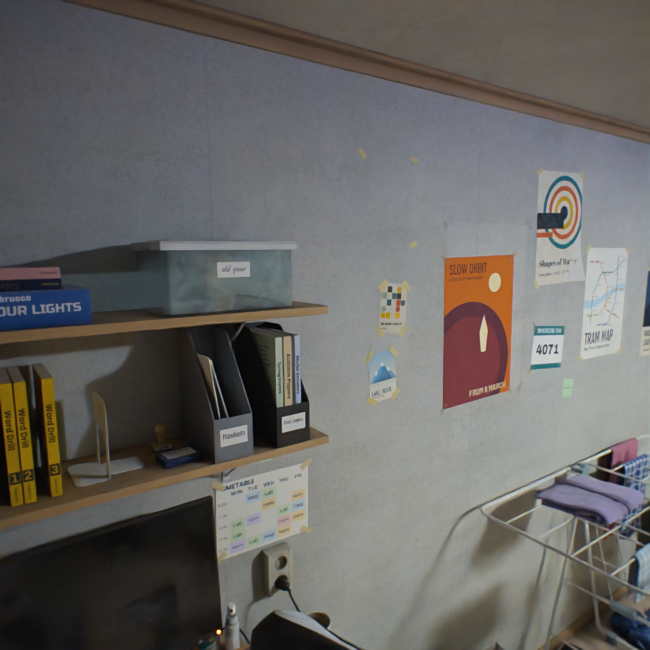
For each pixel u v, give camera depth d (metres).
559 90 1.666
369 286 1.465
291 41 1.222
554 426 2.117
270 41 1.192
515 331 1.888
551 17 1.143
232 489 1.284
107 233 1.051
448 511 1.785
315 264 1.351
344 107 1.346
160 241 0.918
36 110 0.956
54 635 0.946
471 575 1.906
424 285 1.591
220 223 1.187
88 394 1.065
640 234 2.349
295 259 1.314
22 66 0.936
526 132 1.791
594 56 1.376
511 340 1.880
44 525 1.046
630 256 2.319
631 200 2.266
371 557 1.595
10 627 0.903
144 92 1.060
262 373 1.129
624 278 2.308
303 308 1.101
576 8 1.101
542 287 1.954
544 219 1.909
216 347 1.178
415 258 1.555
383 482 1.587
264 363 1.136
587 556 2.415
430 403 1.668
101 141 1.025
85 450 1.075
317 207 1.334
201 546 1.114
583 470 2.086
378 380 1.524
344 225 1.390
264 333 1.146
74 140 0.997
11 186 0.947
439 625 1.830
